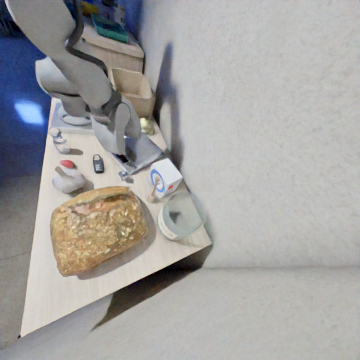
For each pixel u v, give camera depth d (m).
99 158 0.369
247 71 0.217
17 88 1.505
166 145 0.511
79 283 0.228
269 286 0.173
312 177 0.165
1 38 1.951
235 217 0.280
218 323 0.145
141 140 0.450
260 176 0.222
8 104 1.346
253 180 0.233
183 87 0.381
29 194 0.968
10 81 1.531
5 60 1.707
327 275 0.147
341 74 0.135
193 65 0.331
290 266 0.200
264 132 0.207
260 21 0.191
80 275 0.234
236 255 0.291
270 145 0.202
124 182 0.365
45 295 0.209
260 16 0.191
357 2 0.122
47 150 0.346
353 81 0.129
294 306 0.125
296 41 0.161
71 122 0.389
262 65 0.197
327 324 0.097
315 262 0.174
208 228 0.368
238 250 0.284
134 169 0.383
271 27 0.181
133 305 0.341
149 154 0.425
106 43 0.526
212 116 0.298
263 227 0.229
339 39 0.133
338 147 0.143
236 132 0.250
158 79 0.523
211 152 0.317
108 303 0.497
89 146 0.395
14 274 0.734
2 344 0.607
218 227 0.331
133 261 0.270
